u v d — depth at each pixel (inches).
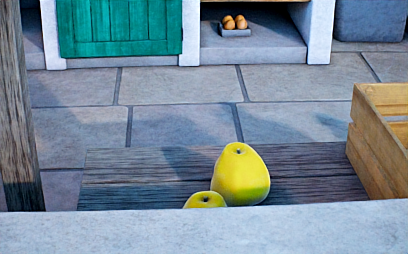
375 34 105.40
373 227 21.90
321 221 22.23
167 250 20.78
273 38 98.75
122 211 22.64
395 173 32.92
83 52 92.05
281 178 39.39
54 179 68.31
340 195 37.42
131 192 37.48
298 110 83.43
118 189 37.73
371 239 21.31
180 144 75.37
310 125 79.86
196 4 90.73
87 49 91.88
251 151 35.25
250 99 86.07
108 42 91.62
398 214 22.56
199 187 38.06
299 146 42.42
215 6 112.44
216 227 21.91
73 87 88.92
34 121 79.88
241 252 20.74
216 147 42.19
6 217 22.10
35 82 90.38
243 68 95.18
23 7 112.46
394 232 21.63
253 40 97.81
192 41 93.44
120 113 82.03
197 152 41.60
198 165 40.22
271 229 21.83
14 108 43.49
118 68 95.21
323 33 94.30
